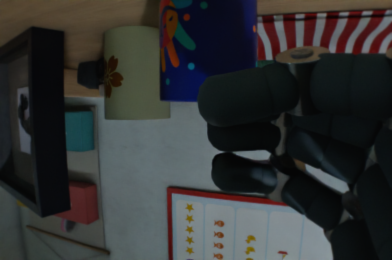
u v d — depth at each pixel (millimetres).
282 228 800
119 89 346
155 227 984
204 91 65
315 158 92
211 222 886
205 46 180
